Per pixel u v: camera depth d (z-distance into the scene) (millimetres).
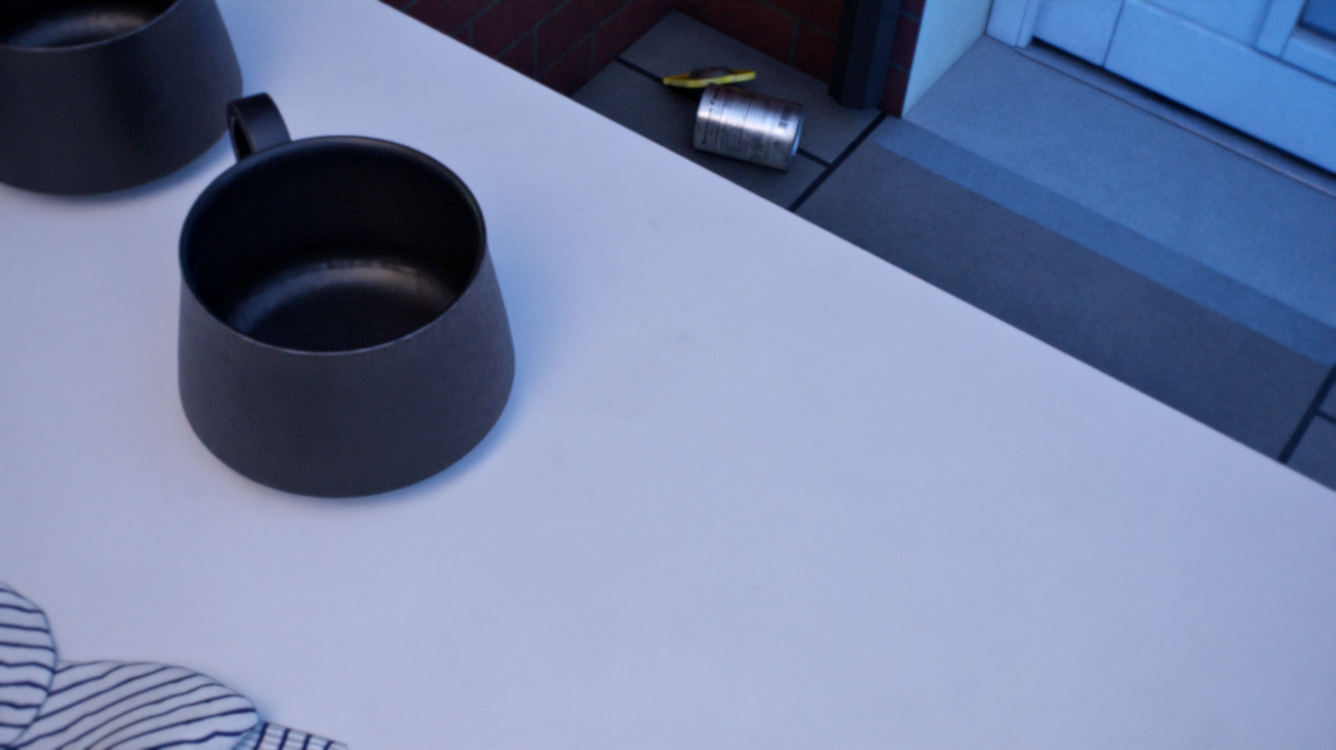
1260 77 2053
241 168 562
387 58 713
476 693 524
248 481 570
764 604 550
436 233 598
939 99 2142
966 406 609
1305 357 1890
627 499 574
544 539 562
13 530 552
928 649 543
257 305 608
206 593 541
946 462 592
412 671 527
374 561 552
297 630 534
